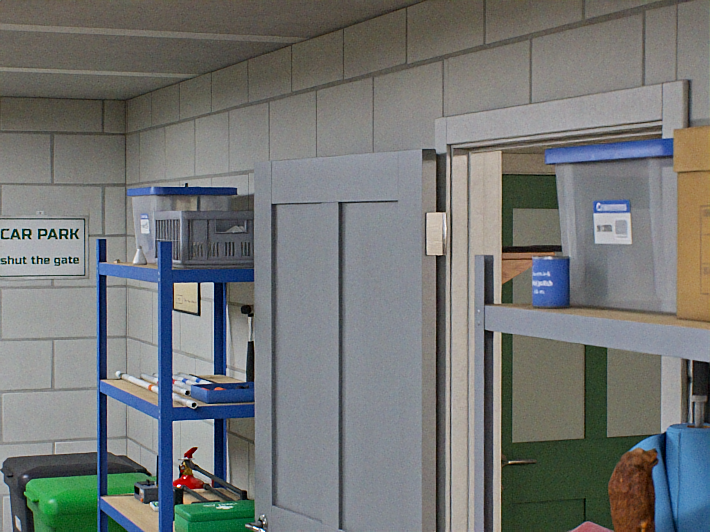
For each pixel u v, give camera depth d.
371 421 3.879
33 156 6.732
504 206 5.563
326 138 4.471
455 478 3.684
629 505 2.240
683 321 2.066
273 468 4.356
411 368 3.685
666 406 2.787
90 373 6.844
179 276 4.486
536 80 3.270
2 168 6.684
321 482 4.117
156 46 4.796
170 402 4.483
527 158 5.577
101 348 5.312
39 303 6.756
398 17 3.966
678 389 2.750
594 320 2.162
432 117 3.772
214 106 5.554
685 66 2.748
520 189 5.586
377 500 3.858
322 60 4.497
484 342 2.525
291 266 4.256
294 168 4.207
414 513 3.681
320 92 4.515
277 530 4.325
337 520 4.018
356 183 3.907
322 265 4.073
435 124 3.719
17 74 5.693
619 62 2.957
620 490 2.239
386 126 4.046
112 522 5.591
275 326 4.347
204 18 4.145
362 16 4.105
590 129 3.058
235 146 5.315
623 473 2.242
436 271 3.721
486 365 2.527
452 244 3.668
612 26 2.979
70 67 5.438
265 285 4.372
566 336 2.237
